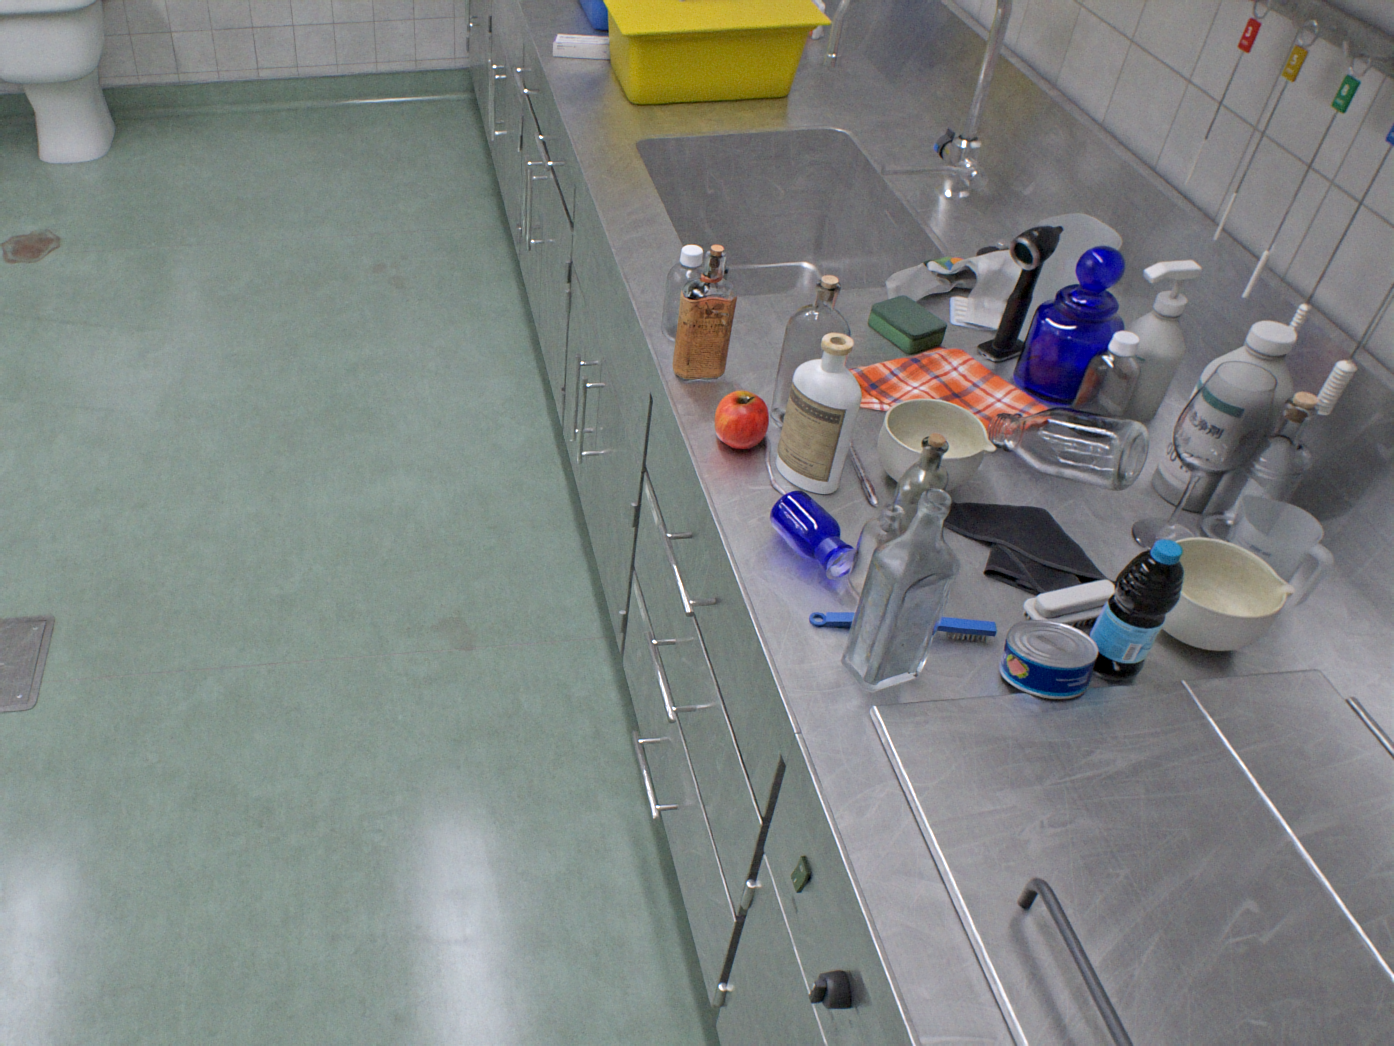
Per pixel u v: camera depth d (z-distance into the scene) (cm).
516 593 259.4
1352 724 116.6
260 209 395.0
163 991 193.7
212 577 265.2
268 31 437.6
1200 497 140.7
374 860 210.9
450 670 243.4
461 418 306.9
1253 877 104.5
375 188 404.5
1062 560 134.7
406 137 434.3
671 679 183.3
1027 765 113.8
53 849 214.0
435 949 198.1
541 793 220.7
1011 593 133.0
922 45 224.7
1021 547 136.7
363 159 421.5
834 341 136.8
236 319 344.6
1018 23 196.7
